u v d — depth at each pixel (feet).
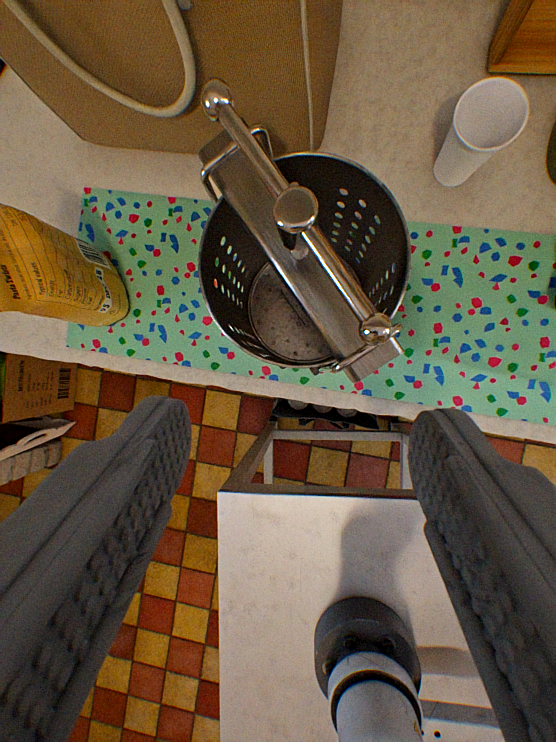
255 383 1.404
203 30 0.813
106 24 0.854
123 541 0.214
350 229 1.030
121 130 1.262
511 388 1.277
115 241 1.438
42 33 0.829
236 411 4.030
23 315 1.514
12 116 1.477
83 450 0.221
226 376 1.417
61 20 0.853
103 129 1.272
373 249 0.985
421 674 1.469
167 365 1.447
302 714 1.690
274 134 1.161
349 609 1.556
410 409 1.332
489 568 0.185
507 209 1.258
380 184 0.736
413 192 1.294
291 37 0.833
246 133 0.516
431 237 1.286
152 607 4.281
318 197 0.930
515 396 1.277
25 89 1.463
